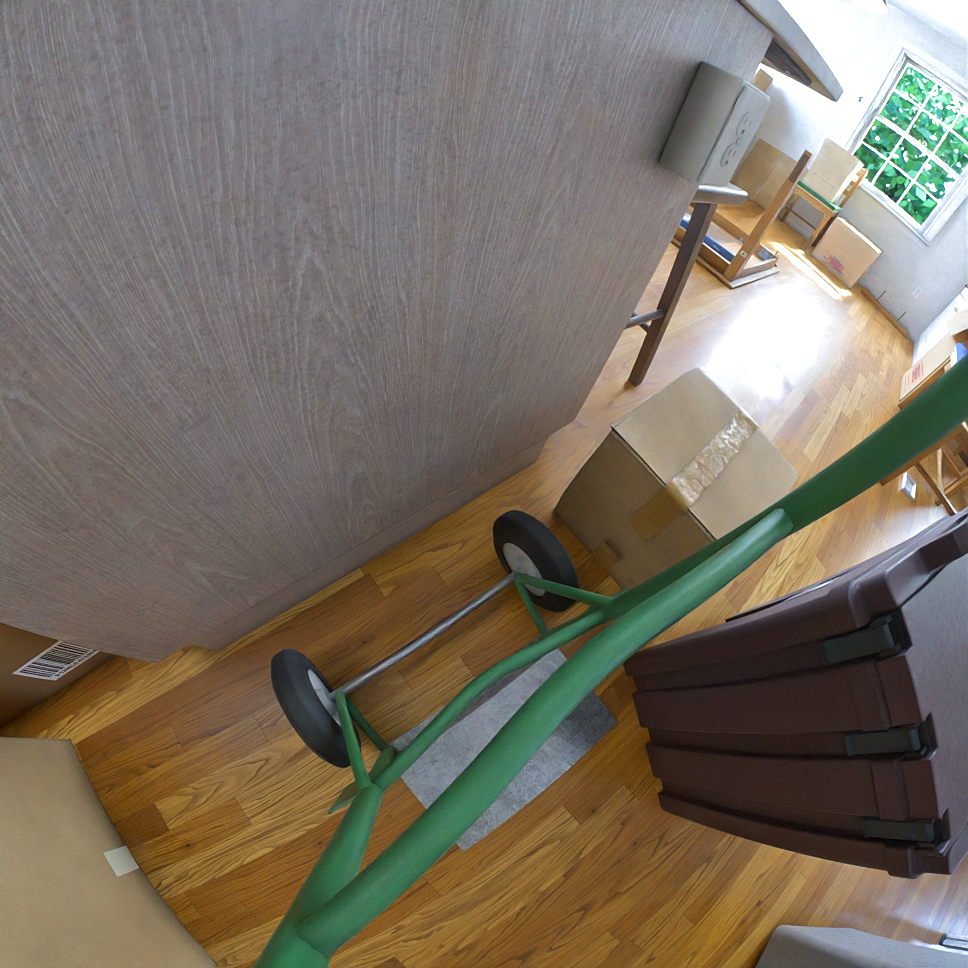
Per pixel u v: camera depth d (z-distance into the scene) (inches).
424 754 23.07
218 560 16.02
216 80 4.19
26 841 6.44
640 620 6.73
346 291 10.61
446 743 23.75
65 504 7.96
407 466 21.71
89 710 17.56
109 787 15.26
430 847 4.24
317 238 8.64
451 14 5.48
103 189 4.21
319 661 24.93
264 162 6.22
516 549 27.45
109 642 13.60
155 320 7.09
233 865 15.66
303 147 6.50
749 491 24.25
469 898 18.17
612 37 7.61
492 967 15.16
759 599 34.35
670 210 17.21
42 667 14.43
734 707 17.60
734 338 56.94
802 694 13.55
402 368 15.12
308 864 17.30
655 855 21.28
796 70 12.48
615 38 7.67
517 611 29.85
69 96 2.48
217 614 19.55
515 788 22.89
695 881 20.11
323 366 12.31
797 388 54.76
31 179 2.93
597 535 31.06
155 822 15.34
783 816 13.58
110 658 20.16
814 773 12.08
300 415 13.29
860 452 6.71
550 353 22.00
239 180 6.17
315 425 14.25
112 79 2.84
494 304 15.54
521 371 21.56
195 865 14.68
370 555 28.53
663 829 22.49
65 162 3.27
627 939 17.17
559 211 13.20
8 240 3.24
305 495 17.25
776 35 9.18
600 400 42.82
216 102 4.54
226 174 5.87
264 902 14.78
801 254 98.95
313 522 19.54
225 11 3.19
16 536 6.87
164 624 16.26
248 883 15.25
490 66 7.12
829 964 10.12
